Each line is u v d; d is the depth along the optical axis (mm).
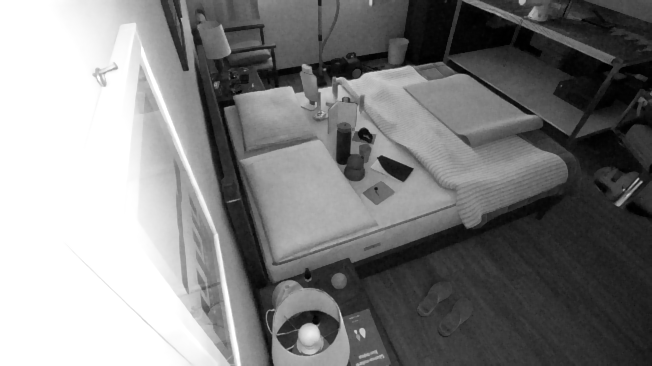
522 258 1985
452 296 1811
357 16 3632
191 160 584
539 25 2478
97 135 176
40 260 113
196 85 1318
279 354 765
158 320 190
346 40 3783
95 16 247
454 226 1726
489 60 3561
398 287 1853
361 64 3653
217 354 282
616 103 2914
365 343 1090
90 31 228
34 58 144
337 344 755
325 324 1169
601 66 3204
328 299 850
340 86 2461
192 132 721
